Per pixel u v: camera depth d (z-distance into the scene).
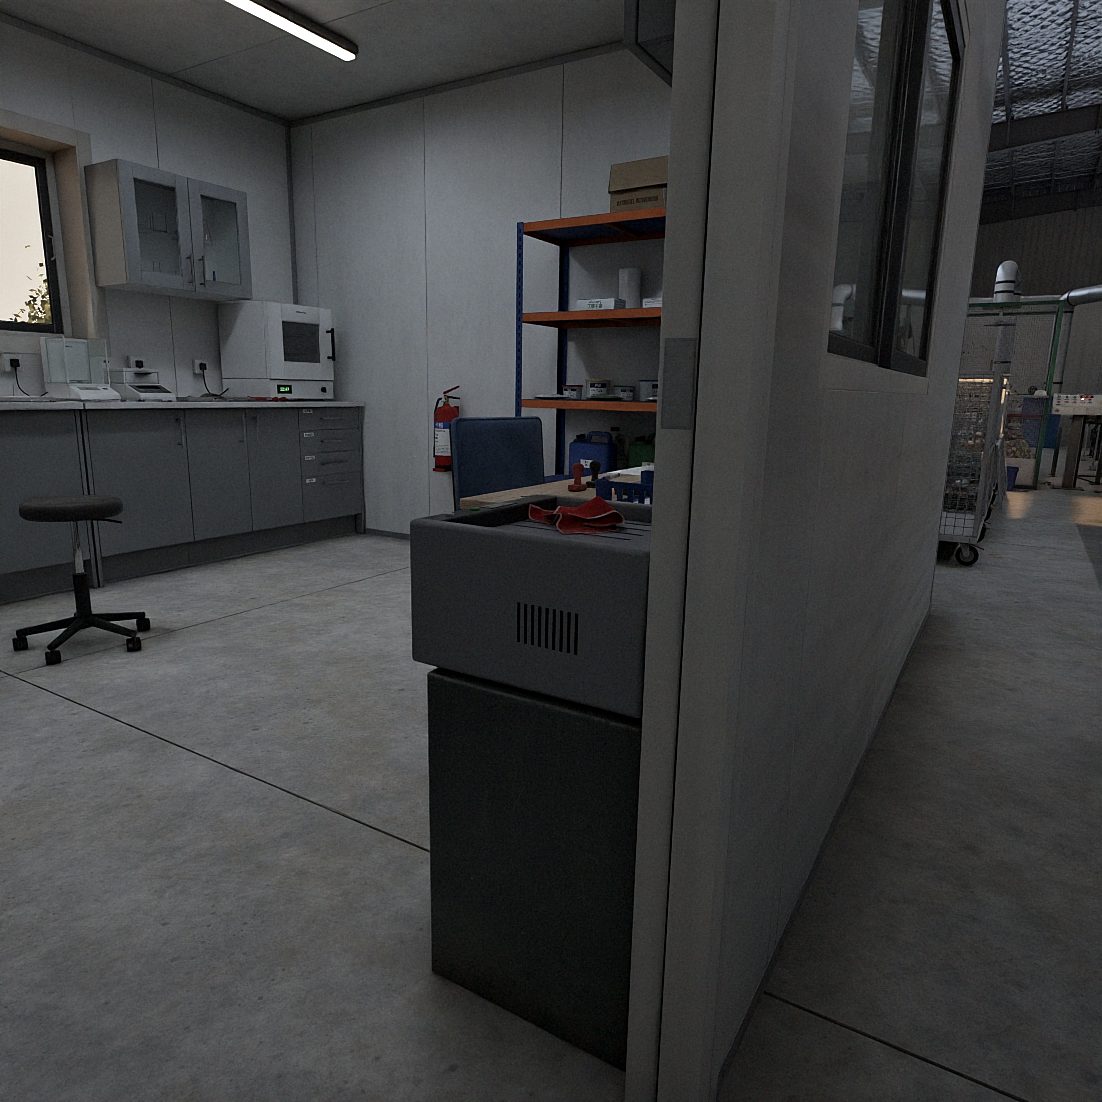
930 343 2.281
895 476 1.938
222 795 1.871
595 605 1.030
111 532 3.762
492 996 1.246
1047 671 2.831
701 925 0.939
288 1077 1.110
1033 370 16.660
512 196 4.236
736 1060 1.152
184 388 4.614
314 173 4.973
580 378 4.202
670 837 0.944
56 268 4.140
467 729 1.177
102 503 2.779
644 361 3.989
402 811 1.814
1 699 2.411
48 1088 1.086
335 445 4.929
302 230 5.114
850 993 1.286
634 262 3.928
